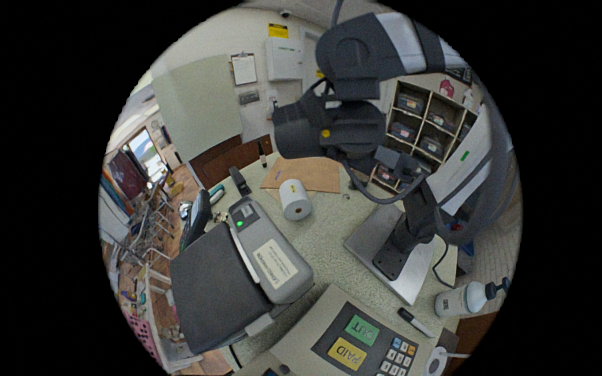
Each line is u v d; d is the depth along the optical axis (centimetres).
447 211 11.8
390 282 20.4
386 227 28.9
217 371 35.9
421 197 16.1
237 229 15.0
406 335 12.4
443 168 11.7
